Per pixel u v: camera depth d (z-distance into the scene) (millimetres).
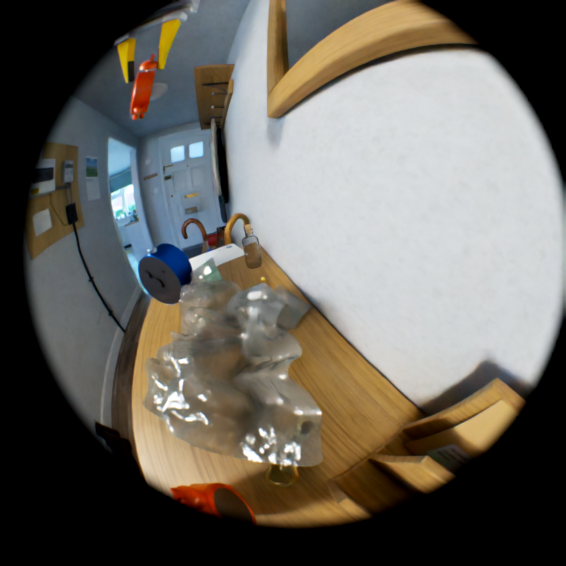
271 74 141
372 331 146
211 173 2315
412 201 86
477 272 51
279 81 133
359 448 59
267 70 146
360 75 72
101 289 641
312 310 245
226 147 919
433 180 67
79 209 382
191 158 2030
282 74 137
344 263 168
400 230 100
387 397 105
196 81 436
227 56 567
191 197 2291
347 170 130
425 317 89
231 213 1292
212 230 2697
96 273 610
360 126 99
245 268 370
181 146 1858
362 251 141
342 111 107
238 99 421
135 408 52
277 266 374
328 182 158
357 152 113
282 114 186
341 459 51
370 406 101
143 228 1861
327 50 59
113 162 1478
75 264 344
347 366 153
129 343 708
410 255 97
